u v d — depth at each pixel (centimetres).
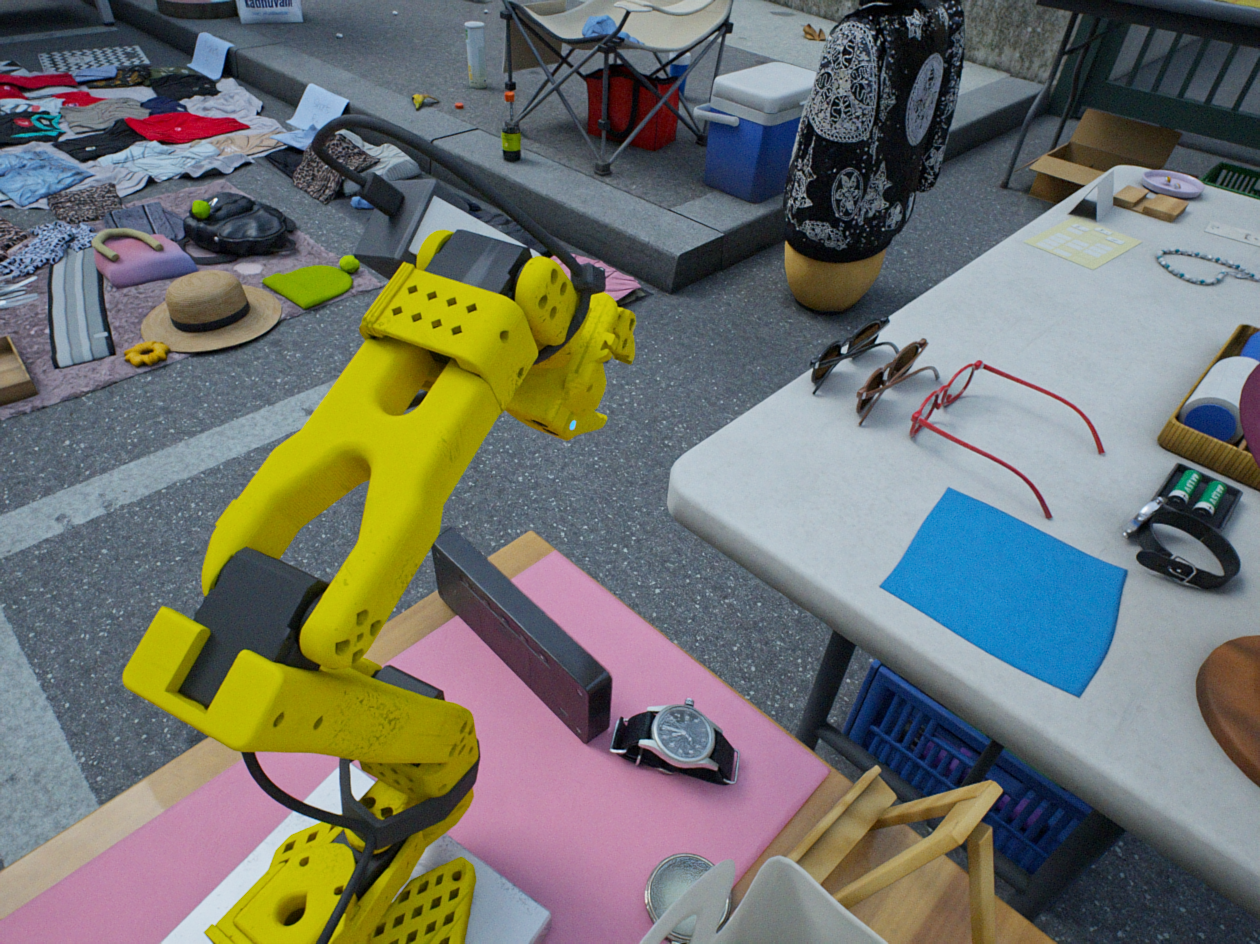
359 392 26.9
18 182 272.1
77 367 195.7
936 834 31.8
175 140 310.1
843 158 187.1
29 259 232.5
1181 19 258.4
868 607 58.6
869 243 213.0
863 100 179.3
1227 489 69.8
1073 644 56.9
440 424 25.9
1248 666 54.0
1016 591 60.5
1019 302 95.7
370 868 35.0
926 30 186.2
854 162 186.9
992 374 83.3
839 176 189.7
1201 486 70.7
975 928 33.9
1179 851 48.5
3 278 226.6
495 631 51.4
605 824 45.1
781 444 72.6
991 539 64.6
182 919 40.3
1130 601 60.4
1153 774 49.6
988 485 69.8
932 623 57.8
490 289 27.6
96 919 40.1
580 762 47.9
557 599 57.2
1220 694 52.7
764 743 49.4
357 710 26.3
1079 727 51.9
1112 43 373.5
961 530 65.2
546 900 41.9
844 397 78.8
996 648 56.2
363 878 34.7
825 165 190.1
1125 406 80.1
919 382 81.5
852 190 190.6
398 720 28.2
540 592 57.6
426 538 25.7
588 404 37.0
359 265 238.4
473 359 26.1
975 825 31.1
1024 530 65.5
